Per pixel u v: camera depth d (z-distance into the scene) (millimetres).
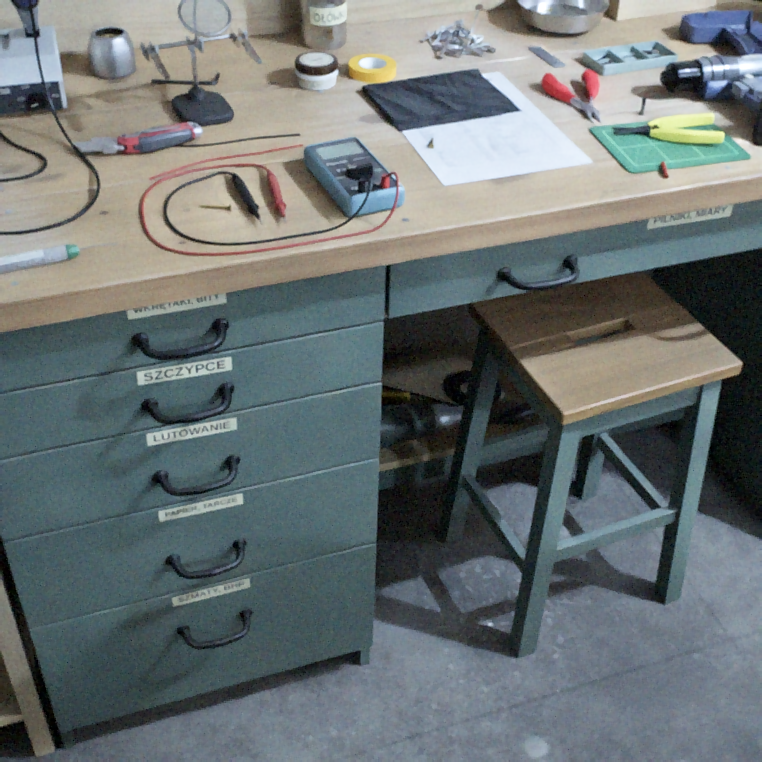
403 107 1488
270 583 1594
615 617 1939
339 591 1663
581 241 1382
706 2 1824
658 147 1420
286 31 1699
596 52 1641
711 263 2128
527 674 1839
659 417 2188
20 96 1428
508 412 2056
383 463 1979
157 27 1626
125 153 1375
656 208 1350
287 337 1315
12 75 1417
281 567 1581
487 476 2212
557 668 1851
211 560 1519
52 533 1384
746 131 1470
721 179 1362
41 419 1266
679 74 1507
